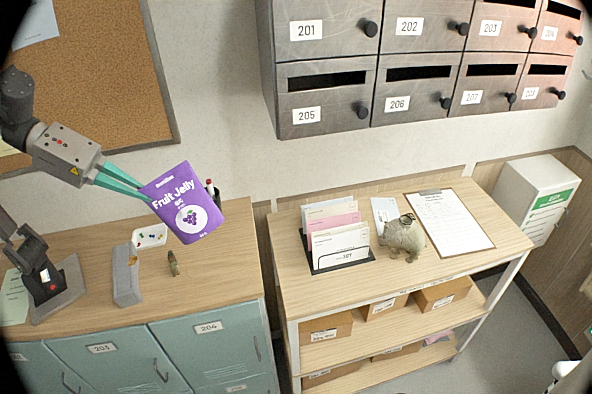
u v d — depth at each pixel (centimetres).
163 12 64.5
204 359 87.7
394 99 63.4
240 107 83.2
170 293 73.8
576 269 141.7
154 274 78.0
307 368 105.6
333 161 102.8
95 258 81.6
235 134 87.6
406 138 105.2
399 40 55.9
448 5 53.8
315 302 82.5
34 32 55.8
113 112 73.0
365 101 61.9
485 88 67.7
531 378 142.2
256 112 85.3
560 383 79.7
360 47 54.9
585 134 127.9
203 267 79.9
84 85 67.0
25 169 73.1
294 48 52.0
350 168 106.6
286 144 94.0
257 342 89.2
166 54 70.0
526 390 137.9
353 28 52.5
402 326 116.8
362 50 55.3
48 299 68.9
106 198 88.1
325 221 92.7
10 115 36.3
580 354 138.7
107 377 81.7
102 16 59.8
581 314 139.1
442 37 57.5
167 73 72.7
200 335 79.4
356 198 115.0
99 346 71.4
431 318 118.9
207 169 91.9
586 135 127.4
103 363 76.9
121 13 60.8
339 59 55.3
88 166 45.4
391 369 139.5
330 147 99.0
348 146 100.7
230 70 76.6
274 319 152.2
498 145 120.0
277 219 106.7
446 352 144.3
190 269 79.4
